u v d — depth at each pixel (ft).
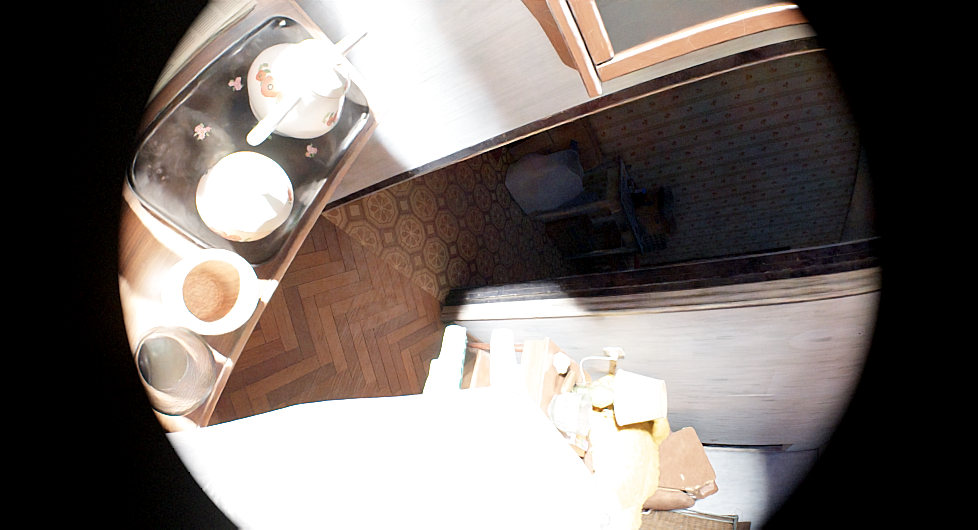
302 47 1.175
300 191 1.508
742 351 4.313
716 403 6.851
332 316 4.043
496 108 2.049
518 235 8.419
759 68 6.131
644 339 4.576
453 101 2.066
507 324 5.148
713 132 7.642
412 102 2.129
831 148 7.004
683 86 6.918
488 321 5.209
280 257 1.400
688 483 7.053
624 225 8.816
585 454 5.629
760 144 7.552
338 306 4.133
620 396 4.758
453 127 2.237
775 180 8.274
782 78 6.131
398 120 2.275
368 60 1.923
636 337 4.570
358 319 4.346
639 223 9.309
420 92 2.055
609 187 8.524
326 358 3.887
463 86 1.965
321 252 4.043
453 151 2.417
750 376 5.086
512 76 1.852
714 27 1.050
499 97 1.981
